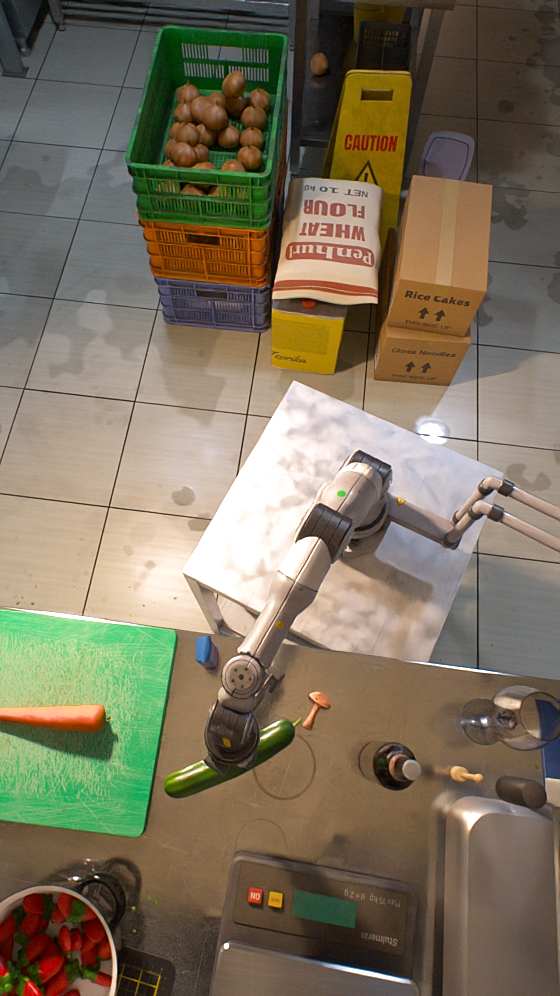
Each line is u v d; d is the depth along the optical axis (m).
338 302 1.870
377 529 1.074
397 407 2.158
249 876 0.845
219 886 0.879
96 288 2.361
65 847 0.899
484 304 2.328
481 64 2.852
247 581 1.130
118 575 1.931
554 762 0.935
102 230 2.472
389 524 1.125
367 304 2.329
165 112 1.997
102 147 2.653
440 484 1.203
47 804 0.907
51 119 2.718
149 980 0.836
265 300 2.137
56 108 2.744
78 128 2.696
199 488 2.043
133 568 1.939
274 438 1.243
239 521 1.175
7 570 1.938
